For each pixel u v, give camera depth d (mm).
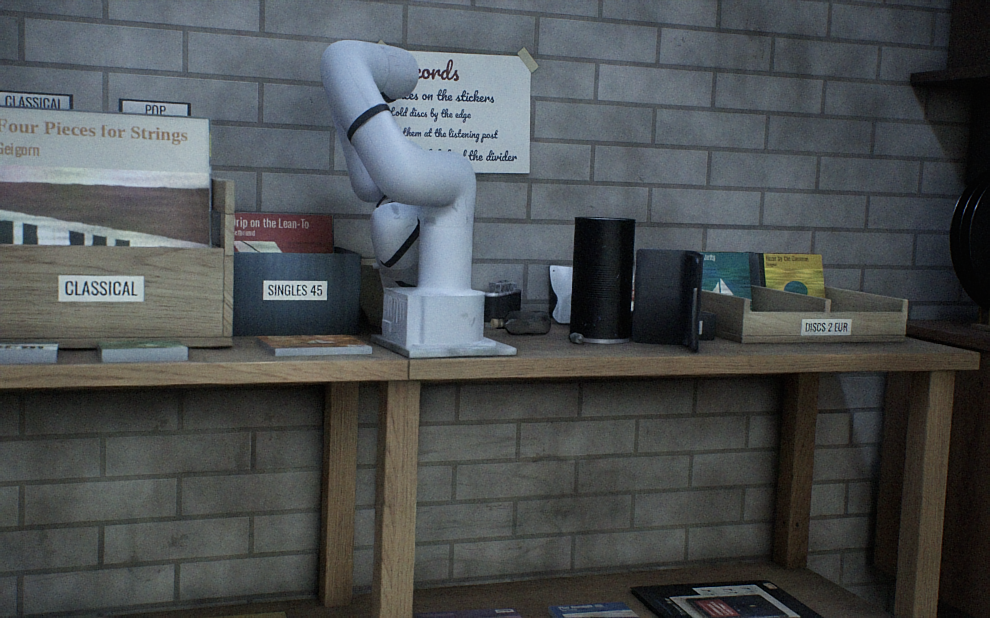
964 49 2348
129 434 2010
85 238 1733
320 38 2041
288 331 1862
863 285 2468
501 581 2270
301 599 2118
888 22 2415
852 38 2391
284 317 1857
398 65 1784
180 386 1985
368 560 2177
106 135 1752
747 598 2165
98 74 1930
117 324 1646
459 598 2153
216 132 2001
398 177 1657
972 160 2498
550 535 2294
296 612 2056
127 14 1935
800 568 2407
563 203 2225
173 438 2035
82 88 1925
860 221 2447
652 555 2374
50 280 1611
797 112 2369
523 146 2182
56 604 2003
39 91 1905
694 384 2362
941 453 2029
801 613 2126
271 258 1840
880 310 2145
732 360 1850
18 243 1703
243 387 2065
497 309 2062
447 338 1730
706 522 2407
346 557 2088
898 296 2499
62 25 1905
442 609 2096
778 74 2345
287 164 2046
